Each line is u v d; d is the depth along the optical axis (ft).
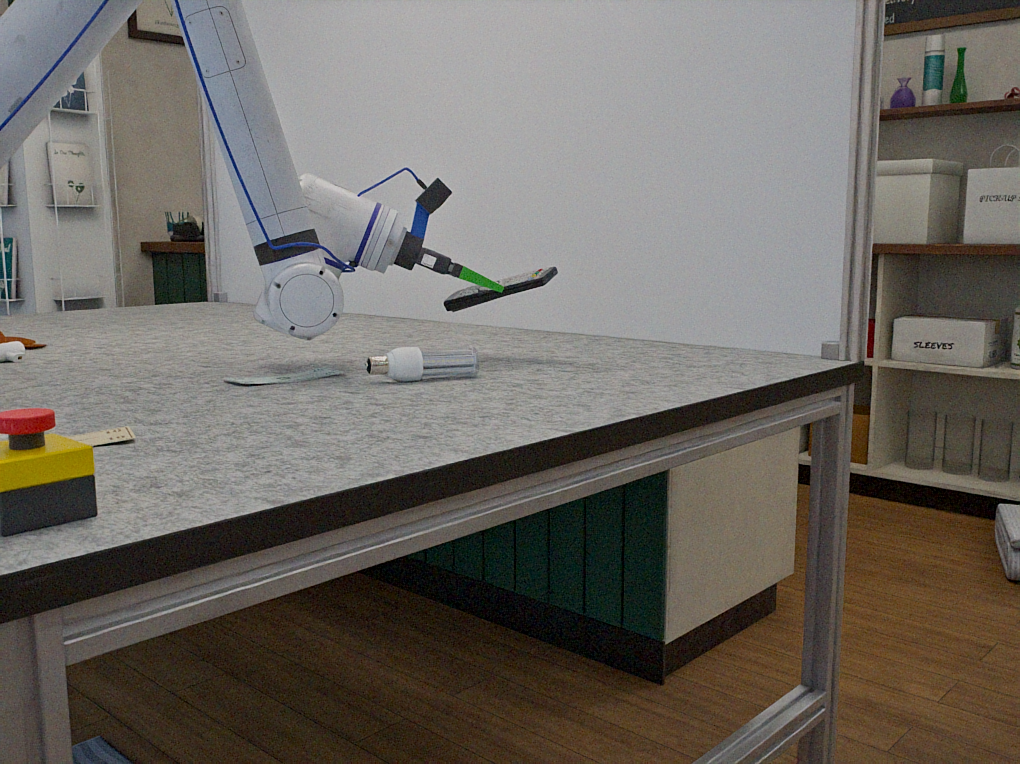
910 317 11.154
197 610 2.373
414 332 6.444
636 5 5.708
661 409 3.730
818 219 5.109
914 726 6.277
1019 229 10.200
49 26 4.264
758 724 4.866
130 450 3.096
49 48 4.288
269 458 2.980
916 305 11.785
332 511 2.603
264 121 4.188
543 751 6.003
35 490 2.274
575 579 7.256
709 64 5.432
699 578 7.062
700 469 6.914
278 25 8.072
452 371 4.462
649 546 6.755
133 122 10.720
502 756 5.949
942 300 11.602
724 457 7.144
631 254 5.942
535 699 6.661
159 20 10.785
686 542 6.878
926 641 7.548
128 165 10.729
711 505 7.079
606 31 5.872
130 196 10.782
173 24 10.907
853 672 7.035
